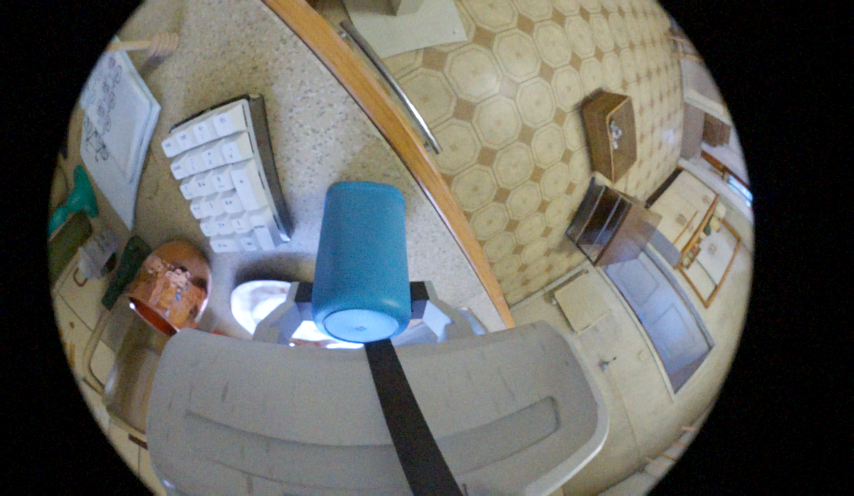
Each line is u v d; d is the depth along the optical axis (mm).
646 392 611
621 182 1208
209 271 174
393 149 140
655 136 843
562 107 840
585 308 1559
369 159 141
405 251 120
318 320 88
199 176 98
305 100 107
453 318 97
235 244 139
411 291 113
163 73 51
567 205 1327
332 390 56
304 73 95
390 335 103
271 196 132
